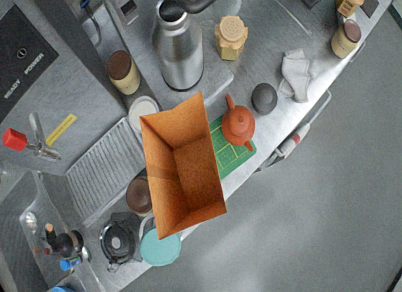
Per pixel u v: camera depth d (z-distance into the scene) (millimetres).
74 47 382
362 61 1754
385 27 1876
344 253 1341
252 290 1294
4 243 557
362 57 1765
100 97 501
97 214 583
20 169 612
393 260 1287
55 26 304
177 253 444
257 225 1416
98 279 539
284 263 1342
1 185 591
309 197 1462
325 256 1344
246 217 1430
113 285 538
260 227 1412
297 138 753
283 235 1395
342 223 1404
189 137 566
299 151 1548
